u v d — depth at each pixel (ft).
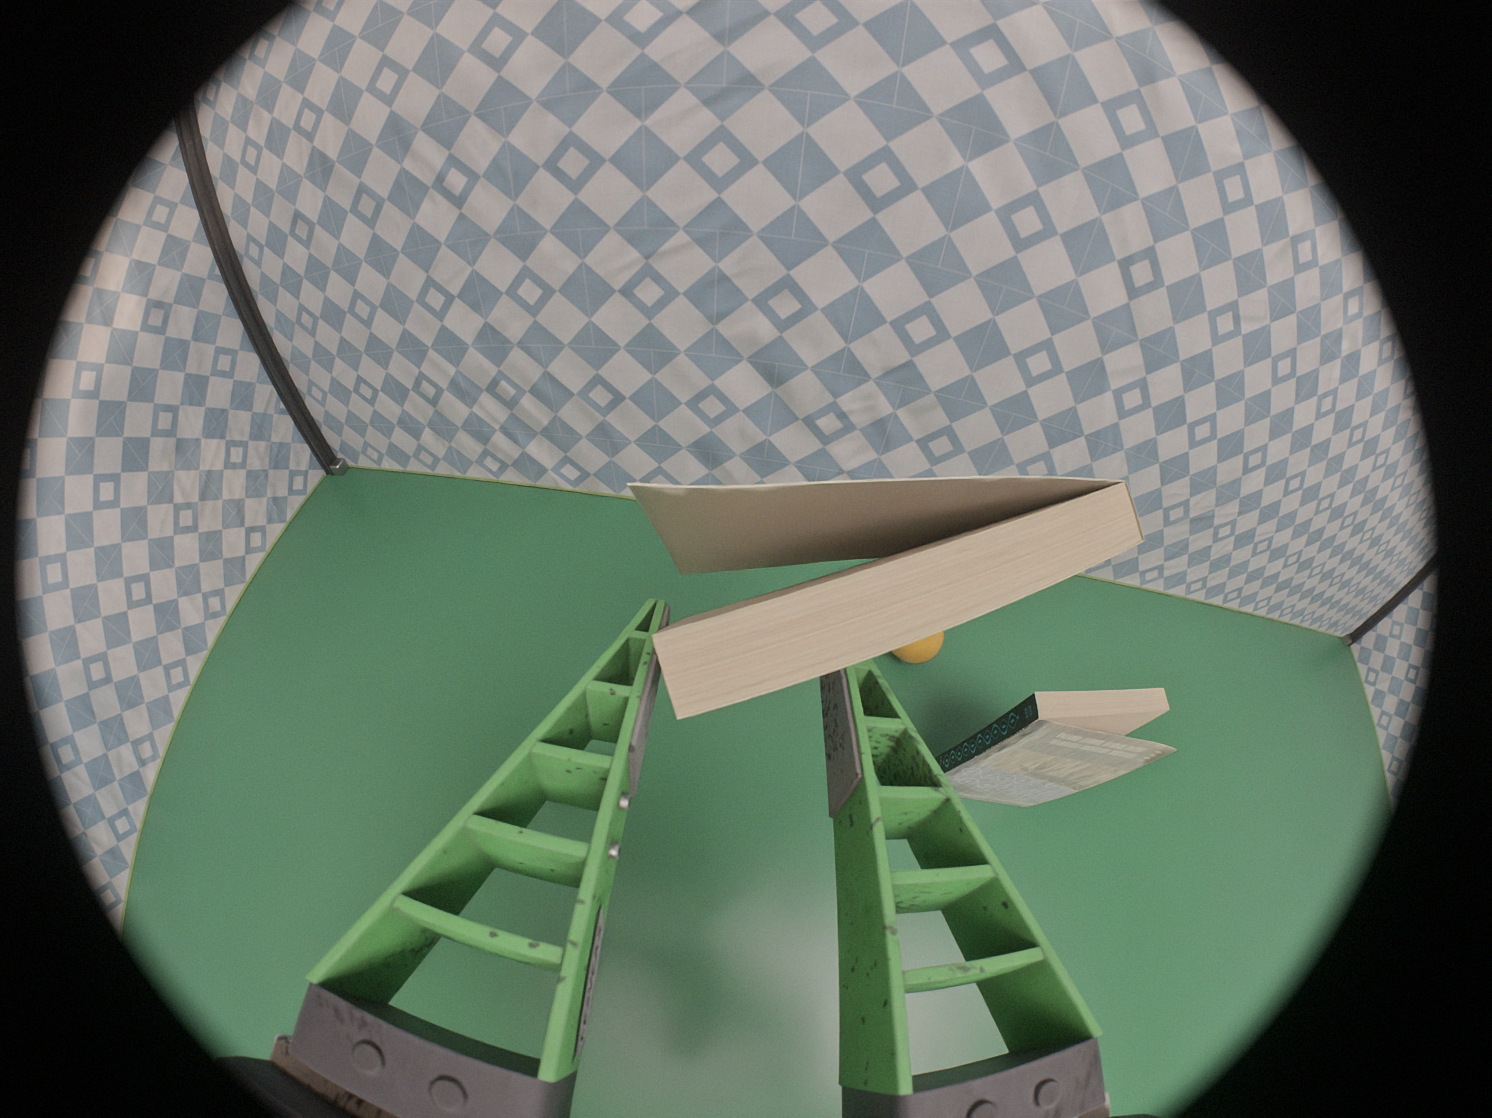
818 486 0.261
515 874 0.888
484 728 1.098
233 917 0.611
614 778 0.224
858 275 0.885
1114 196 0.563
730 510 0.317
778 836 0.988
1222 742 1.057
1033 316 0.848
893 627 0.248
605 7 0.455
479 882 0.208
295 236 0.819
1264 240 0.433
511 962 0.758
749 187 0.767
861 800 0.239
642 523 1.535
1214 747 1.050
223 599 1.158
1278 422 0.747
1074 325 0.828
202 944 0.507
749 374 1.145
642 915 0.863
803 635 0.246
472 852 0.196
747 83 0.586
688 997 0.751
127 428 0.634
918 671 1.256
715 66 0.562
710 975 0.786
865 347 1.024
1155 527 1.218
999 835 0.971
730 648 0.243
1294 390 0.649
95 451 0.522
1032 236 0.705
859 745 0.263
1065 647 1.308
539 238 0.896
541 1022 0.678
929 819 0.249
